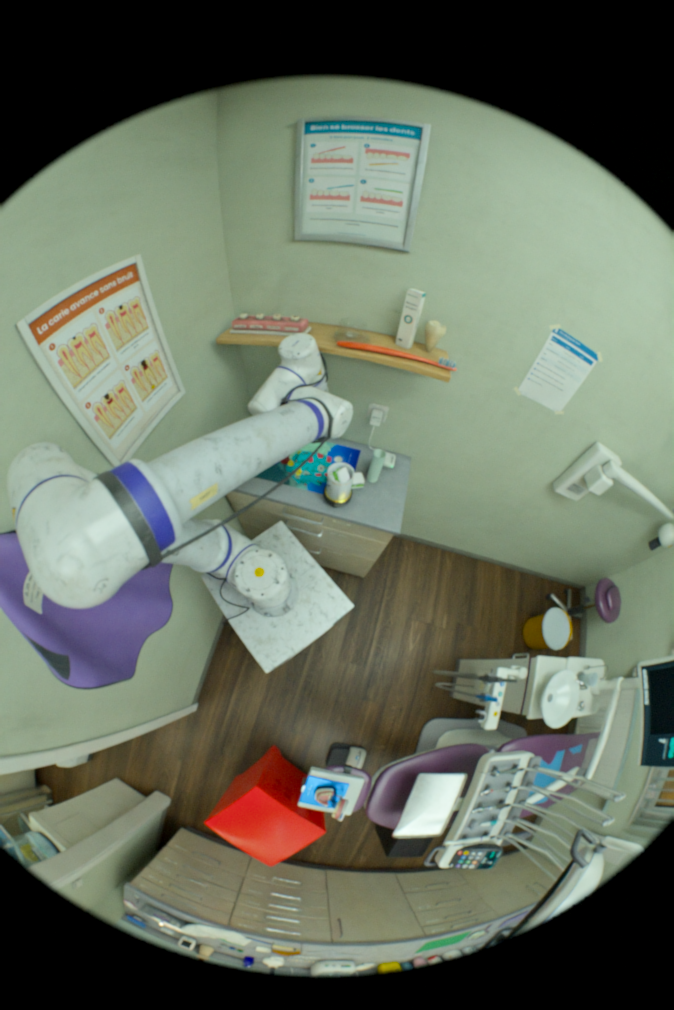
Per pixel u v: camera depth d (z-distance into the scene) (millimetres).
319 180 285
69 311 237
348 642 1611
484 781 524
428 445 1112
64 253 138
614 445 660
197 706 1356
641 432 530
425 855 801
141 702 793
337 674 1515
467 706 1401
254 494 1079
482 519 1450
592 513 1025
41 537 165
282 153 197
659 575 892
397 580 1810
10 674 249
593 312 340
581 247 192
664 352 238
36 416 283
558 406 683
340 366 891
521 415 796
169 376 608
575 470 827
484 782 522
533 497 1134
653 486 656
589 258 205
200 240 414
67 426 367
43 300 171
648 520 819
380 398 974
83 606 206
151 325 457
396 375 859
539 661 817
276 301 695
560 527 1235
